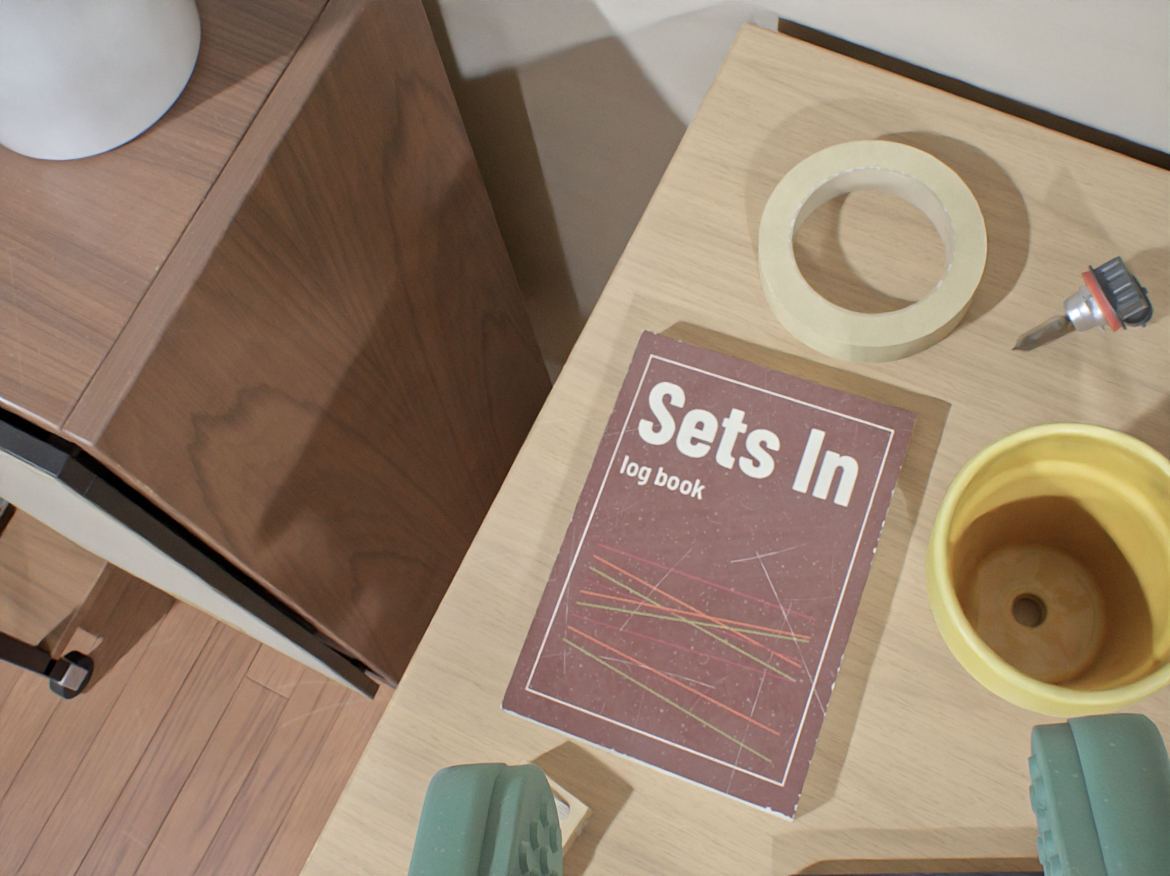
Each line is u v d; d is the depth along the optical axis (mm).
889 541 604
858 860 560
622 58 831
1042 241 645
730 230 664
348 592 970
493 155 1040
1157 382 616
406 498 1003
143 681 1473
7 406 633
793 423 612
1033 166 658
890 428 607
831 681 572
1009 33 649
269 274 700
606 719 576
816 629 580
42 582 1416
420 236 849
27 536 1435
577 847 574
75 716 1468
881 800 567
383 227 798
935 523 510
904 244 652
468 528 1165
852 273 649
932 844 559
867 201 661
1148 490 521
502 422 1139
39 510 988
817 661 575
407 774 591
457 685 602
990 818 560
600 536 604
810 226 660
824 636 579
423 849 133
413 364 918
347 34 680
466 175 878
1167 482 506
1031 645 572
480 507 1173
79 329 637
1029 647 572
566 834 560
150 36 621
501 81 930
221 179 657
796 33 728
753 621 584
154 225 652
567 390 644
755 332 644
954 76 697
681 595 591
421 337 912
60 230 657
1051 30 634
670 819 573
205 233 648
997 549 586
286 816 1408
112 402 622
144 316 636
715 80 694
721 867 565
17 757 1459
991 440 614
